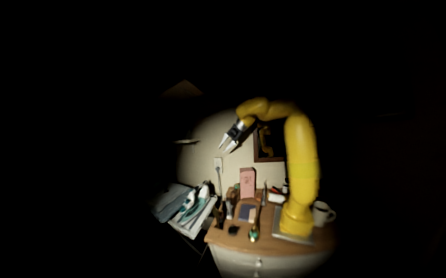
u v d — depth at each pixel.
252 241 0.230
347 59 0.192
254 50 0.536
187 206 0.374
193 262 0.455
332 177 0.413
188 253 0.539
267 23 0.457
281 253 0.159
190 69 0.544
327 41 0.270
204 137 0.718
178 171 0.858
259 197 0.476
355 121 0.245
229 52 0.599
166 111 0.864
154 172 1.069
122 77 0.591
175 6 0.259
